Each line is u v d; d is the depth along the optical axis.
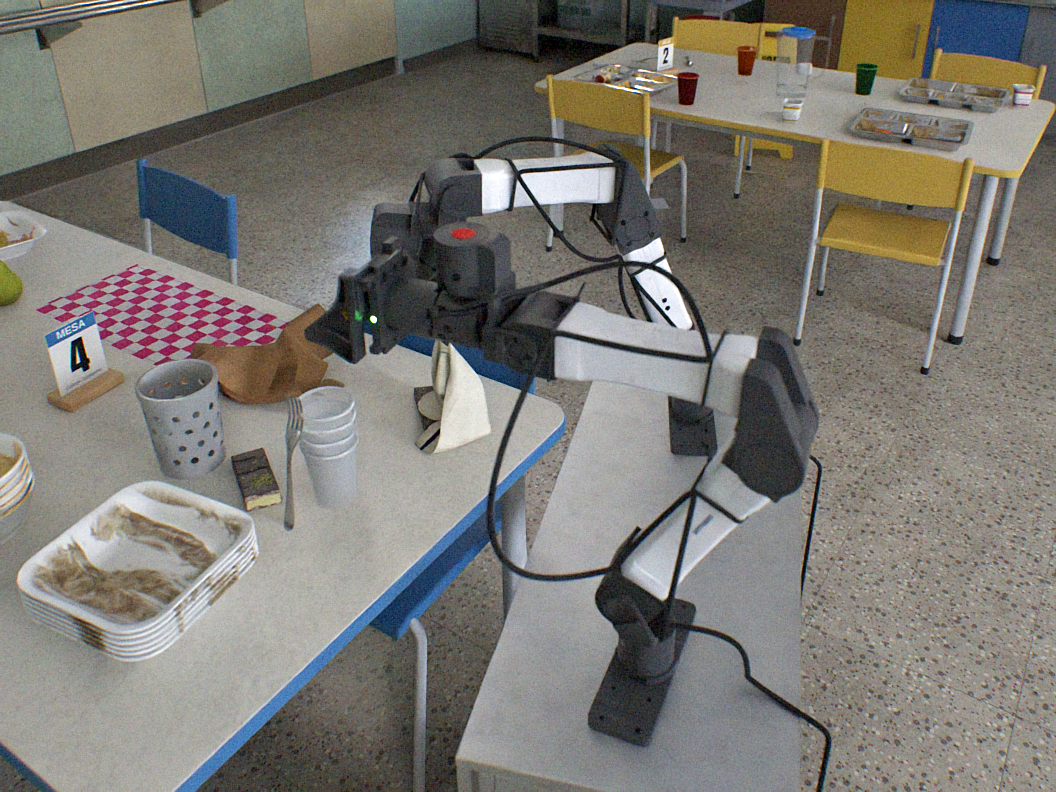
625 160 1.203
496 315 0.900
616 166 1.200
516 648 1.073
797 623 1.107
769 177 4.138
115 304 1.734
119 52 4.085
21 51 3.728
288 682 0.994
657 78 3.297
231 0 4.513
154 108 4.299
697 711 0.999
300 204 3.835
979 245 2.711
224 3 4.483
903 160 2.504
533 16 5.820
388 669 1.781
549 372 0.886
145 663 1.013
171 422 1.240
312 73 5.069
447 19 5.929
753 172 4.172
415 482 1.285
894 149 2.500
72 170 4.058
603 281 3.230
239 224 3.651
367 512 1.230
